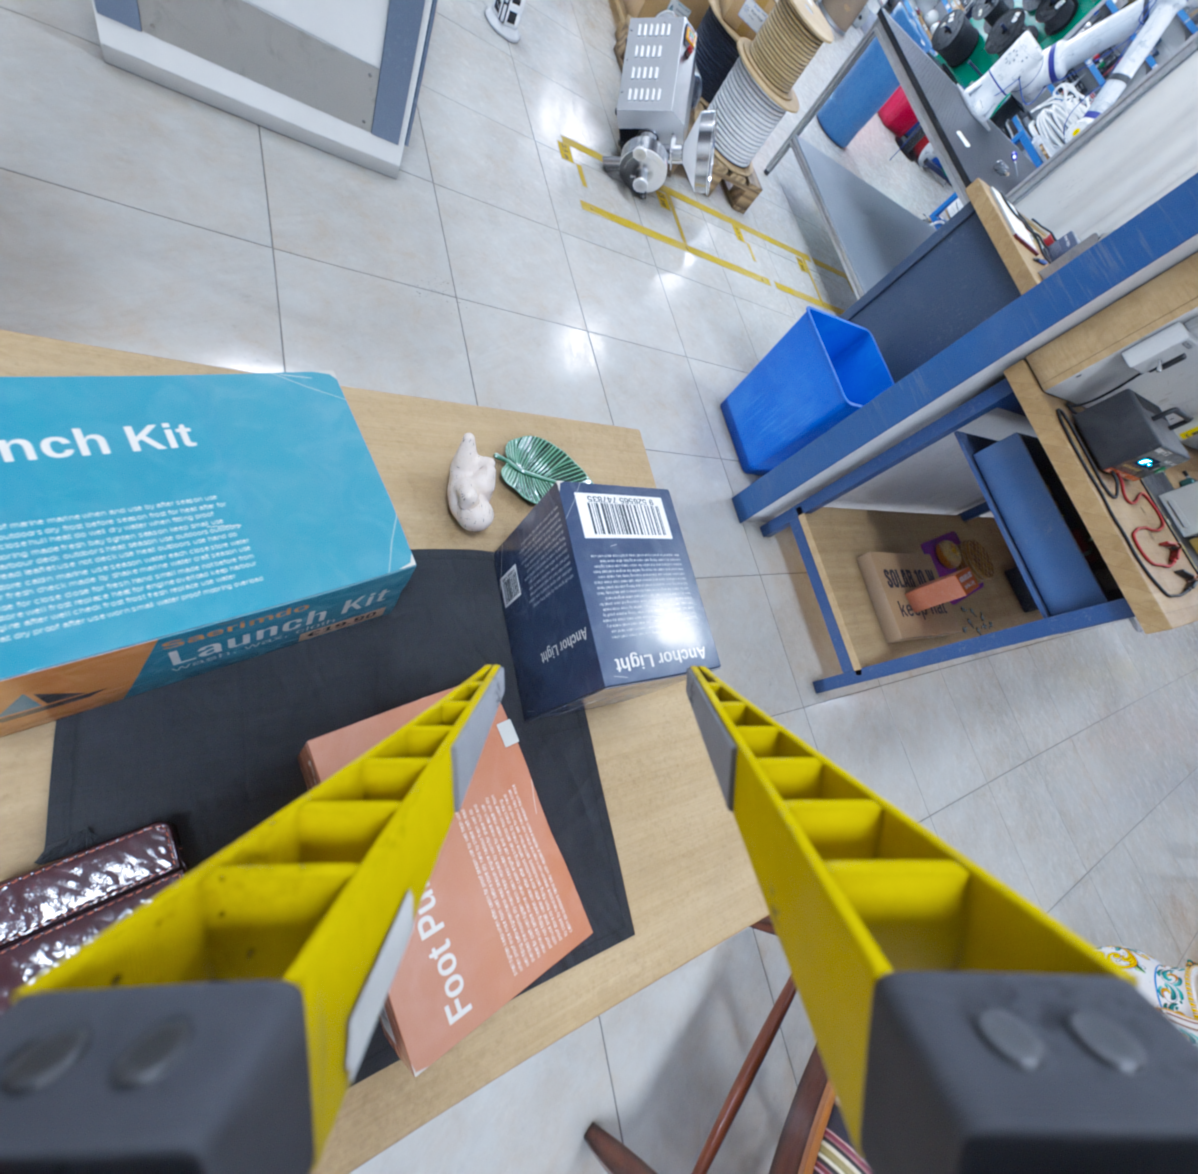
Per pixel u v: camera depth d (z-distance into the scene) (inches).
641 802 21.26
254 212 52.70
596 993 17.86
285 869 2.58
